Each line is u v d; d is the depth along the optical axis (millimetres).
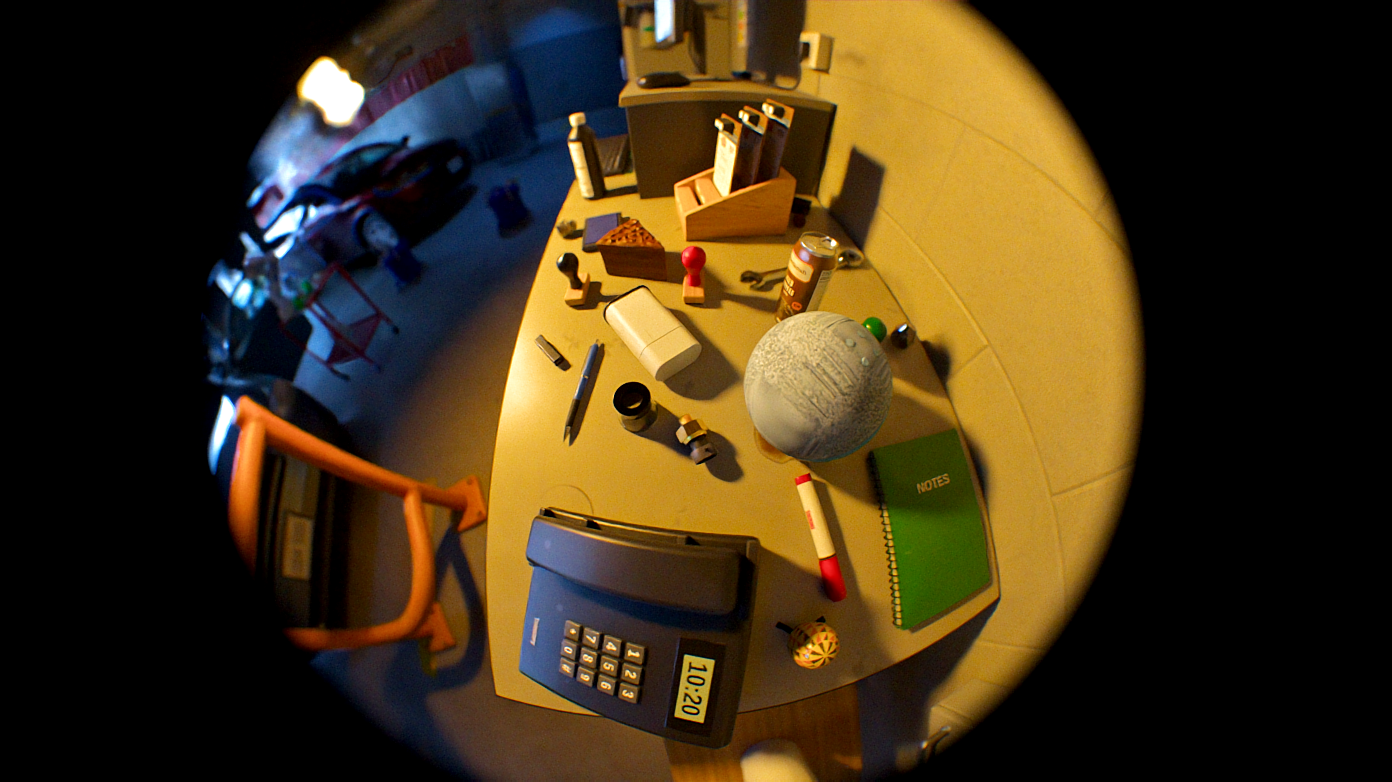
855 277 427
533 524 214
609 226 508
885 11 151
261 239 1320
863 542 229
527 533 255
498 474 290
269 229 1317
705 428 292
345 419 1359
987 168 164
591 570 172
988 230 196
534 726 533
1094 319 82
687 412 322
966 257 243
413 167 2004
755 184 414
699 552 166
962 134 176
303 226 1570
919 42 145
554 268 477
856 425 193
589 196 598
